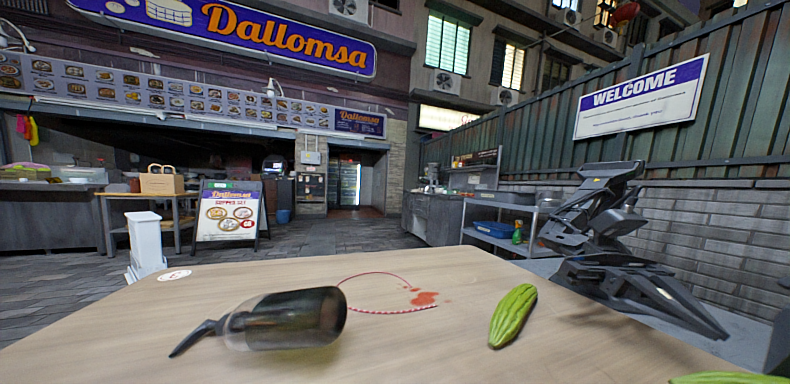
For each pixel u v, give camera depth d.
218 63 3.381
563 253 0.384
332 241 2.653
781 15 0.863
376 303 0.321
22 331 0.970
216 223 2.066
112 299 0.302
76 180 1.716
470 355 0.229
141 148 5.032
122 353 0.213
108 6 2.749
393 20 4.267
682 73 1.070
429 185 2.919
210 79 3.391
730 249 0.906
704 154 1.047
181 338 0.236
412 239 2.927
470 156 2.528
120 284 1.417
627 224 0.275
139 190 1.866
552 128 1.757
